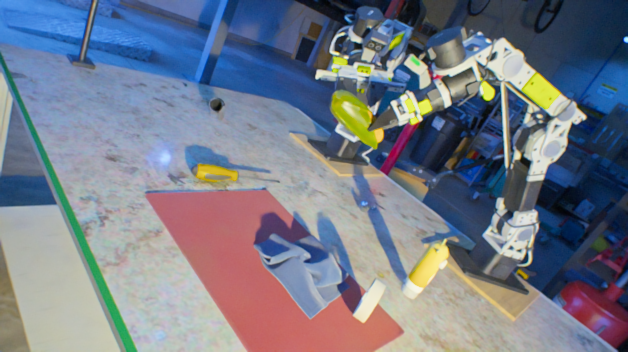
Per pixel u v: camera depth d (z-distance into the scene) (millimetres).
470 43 751
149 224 630
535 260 3798
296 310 598
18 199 1588
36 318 957
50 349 908
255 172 972
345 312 645
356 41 944
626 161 6180
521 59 722
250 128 1239
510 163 938
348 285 709
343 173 1222
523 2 7225
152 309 491
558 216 6261
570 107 796
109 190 661
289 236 774
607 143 6345
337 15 5324
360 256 835
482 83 728
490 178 6567
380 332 639
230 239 682
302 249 675
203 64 3981
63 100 866
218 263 615
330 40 9226
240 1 7315
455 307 820
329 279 663
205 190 795
